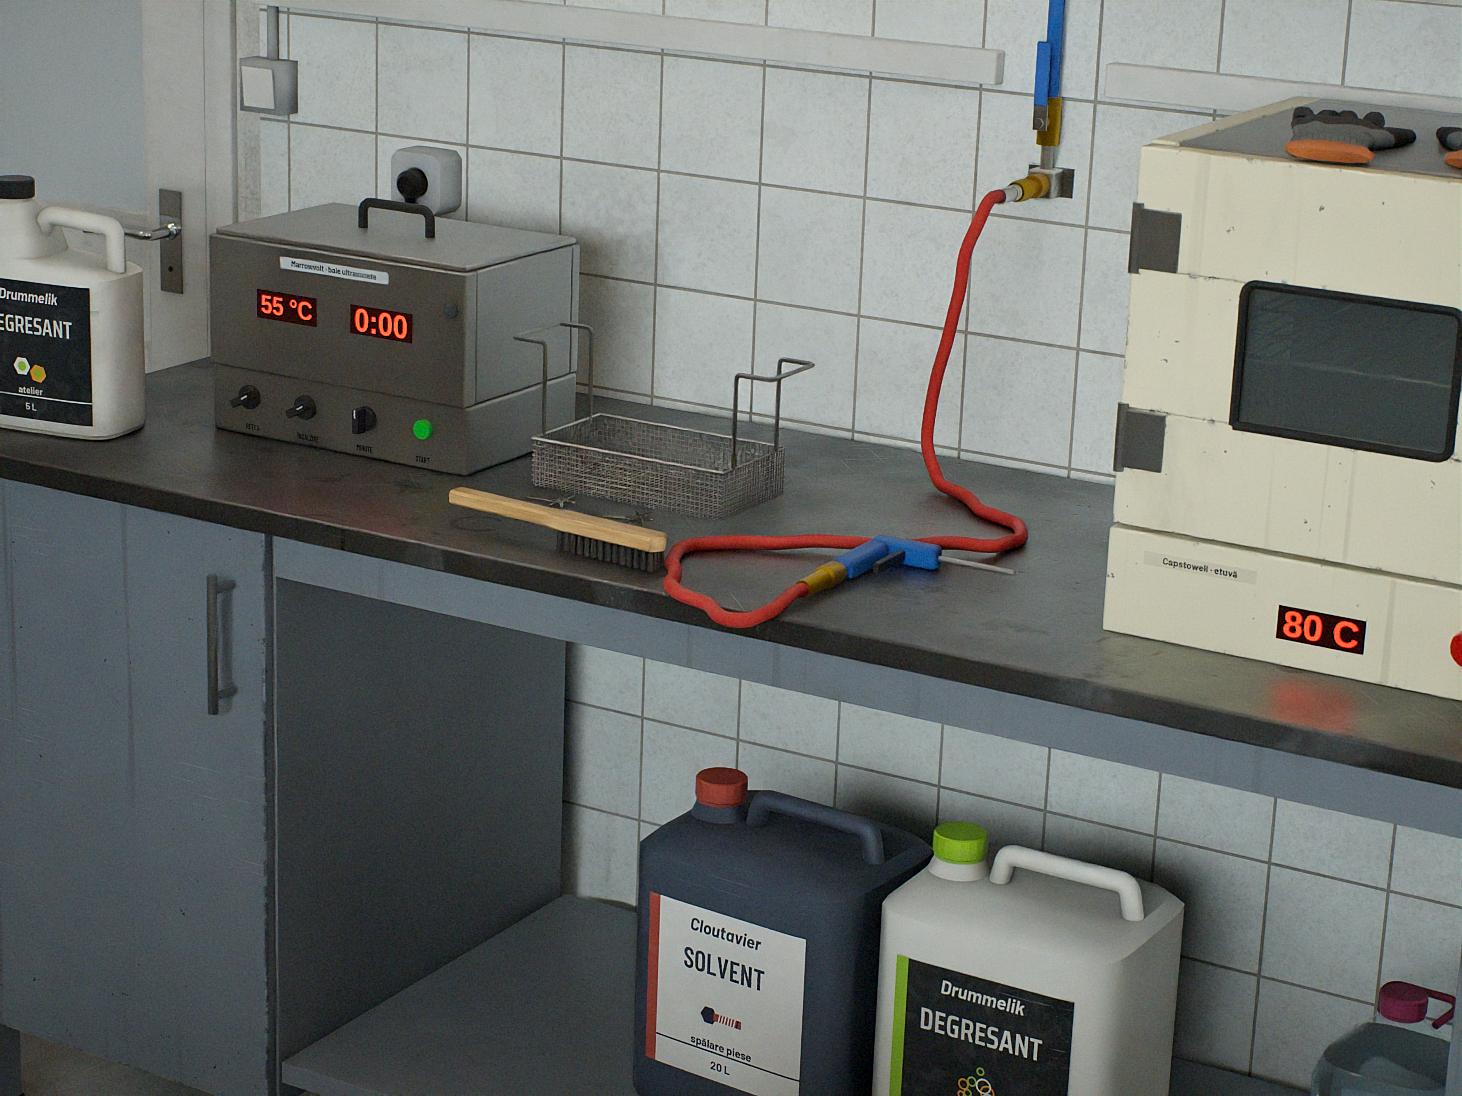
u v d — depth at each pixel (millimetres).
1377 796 2834
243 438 3693
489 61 3988
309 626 3543
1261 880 3697
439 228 3706
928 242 3725
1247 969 3734
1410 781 2814
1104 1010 3223
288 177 4200
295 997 3649
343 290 3576
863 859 3423
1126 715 2909
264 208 4234
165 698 3572
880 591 3180
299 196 4198
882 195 3742
